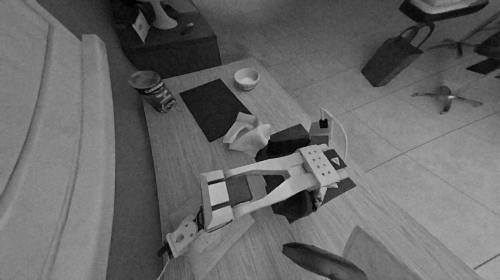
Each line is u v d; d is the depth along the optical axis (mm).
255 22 2660
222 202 124
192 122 502
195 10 870
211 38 751
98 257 195
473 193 1135
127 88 536
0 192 187
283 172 173
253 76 609
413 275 308
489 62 1834
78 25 470
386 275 305
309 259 231
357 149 1303
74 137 271
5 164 199
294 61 2044
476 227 1033
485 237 1010
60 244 197
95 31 544
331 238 329
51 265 191
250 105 548
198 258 301
